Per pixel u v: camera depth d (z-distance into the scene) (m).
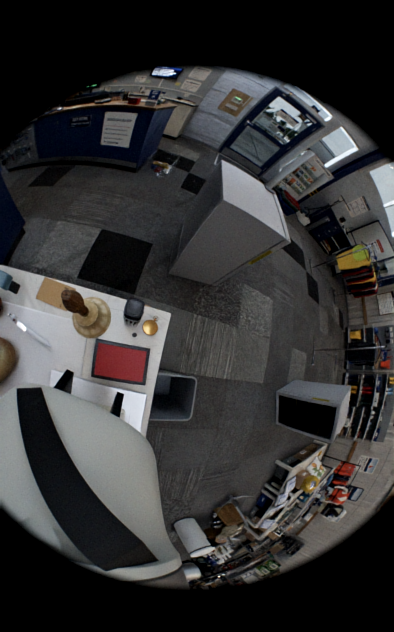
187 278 1.349
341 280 3.623
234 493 1.353
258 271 1.753
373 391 2.066
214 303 1.453
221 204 0.548
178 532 0.817
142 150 0.937
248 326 1.591
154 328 0.317
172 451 1.153
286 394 1.528
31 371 0.210
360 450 1.667
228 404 1.415
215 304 1.457
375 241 1.716
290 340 1.884
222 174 0.556
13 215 0.493
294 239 2.355
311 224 2.599
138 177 1.262
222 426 1.369
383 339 2.119
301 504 2.095
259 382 1.593
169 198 1.387
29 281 0.219
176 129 1.299
